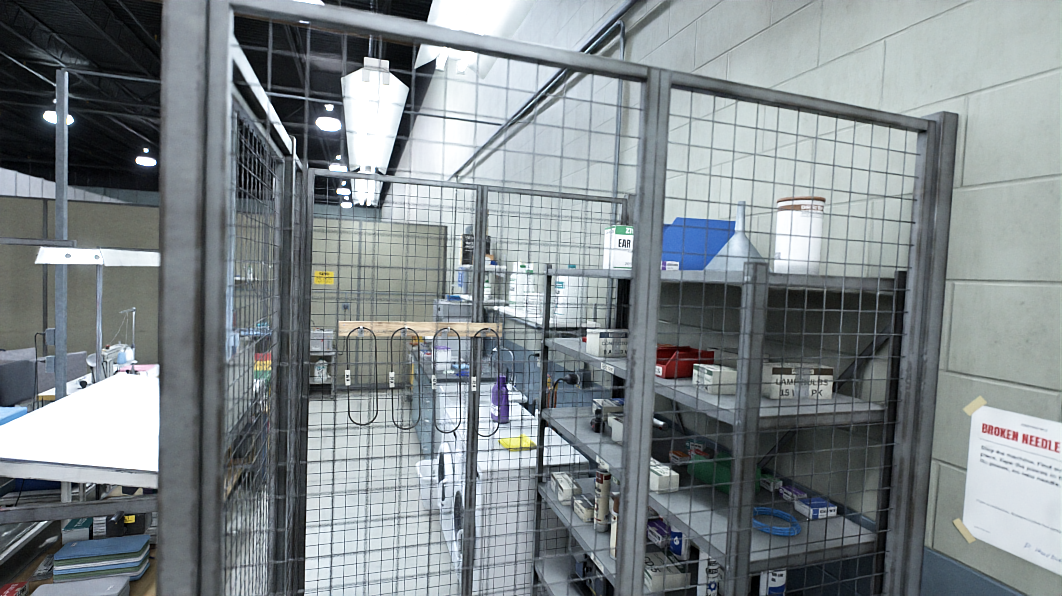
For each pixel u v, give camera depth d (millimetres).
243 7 716
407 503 3991
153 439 2517
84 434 2407
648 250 932
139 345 6681
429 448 4420
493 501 2535
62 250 2211
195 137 693
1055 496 966
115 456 2255
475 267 2257
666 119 929
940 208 1140
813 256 1259
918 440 1160
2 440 2177
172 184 688
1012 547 1028
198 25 687
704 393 1320
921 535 1180
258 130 1203
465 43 810
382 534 3510
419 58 2105
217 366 728
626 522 950
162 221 687
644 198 924
